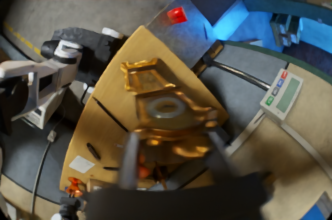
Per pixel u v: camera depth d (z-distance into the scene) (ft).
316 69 0.898
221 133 1.466
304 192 0.493
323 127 0.638
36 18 1.468
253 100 1.905
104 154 1.539
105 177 1.823
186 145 0.314
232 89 2.378
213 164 0.290
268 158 1.263
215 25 3.951
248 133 1.683
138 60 1.116
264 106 1.392
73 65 1.459
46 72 0.841
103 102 1.190
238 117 2.007
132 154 0.262
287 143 1.116
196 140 0.327
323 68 2.900
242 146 1.699
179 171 2.330
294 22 3.369
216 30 4.061
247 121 1.835
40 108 1.753
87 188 1.636
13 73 0.377
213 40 2.655
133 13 2.937
